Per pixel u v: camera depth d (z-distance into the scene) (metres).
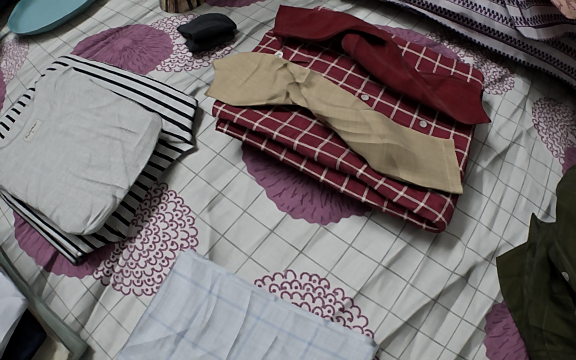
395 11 0.550
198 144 0.416
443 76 0.410
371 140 0.331
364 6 0.553
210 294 0.323
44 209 0.326
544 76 0.493
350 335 0.305
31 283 0.324
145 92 0.431
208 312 0.314
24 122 0.402
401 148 0.332
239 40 0.504
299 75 0.382
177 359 0.290
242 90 0.388
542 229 0.328
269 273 0.344
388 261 0.349
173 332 0.303
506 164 0.411
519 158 0.410
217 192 0.386
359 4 0.554
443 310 0.323
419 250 0.355
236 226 0.367
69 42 0.524
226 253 0.353
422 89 0.378
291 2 0.552
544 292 0.293
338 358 0.294
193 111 0.422
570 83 0.428
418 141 0.359
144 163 0.360
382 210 0.343
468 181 0.394
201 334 0.303
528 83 0.481
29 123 0.400
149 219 0.369
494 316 0.316
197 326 0.307
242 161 0.405
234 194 0.385
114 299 0.324
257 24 0.522
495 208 0.378
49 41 0.531
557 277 0.280
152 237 0.359
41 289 0.322
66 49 0.515
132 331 0.303
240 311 0.315
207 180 0.393
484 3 0.454
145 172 0.390
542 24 0.370
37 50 0.521
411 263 0.348
